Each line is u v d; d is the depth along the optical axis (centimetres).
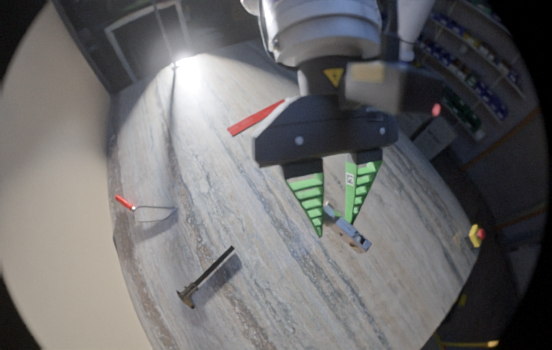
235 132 65.6
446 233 46.8
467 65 90.3
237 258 46.0
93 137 54.3
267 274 44.1
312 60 11.4
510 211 90.6
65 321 14.5
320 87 11.9
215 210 52.1
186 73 87.8
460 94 113.5
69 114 39.9
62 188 30.6
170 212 51.4
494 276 84.9
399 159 61.5
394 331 34.0
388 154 62.4
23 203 16.2
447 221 48.9
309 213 17.6
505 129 77.7
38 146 23.8
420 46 111.0
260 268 44.8
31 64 18.8
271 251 47.0
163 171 58.1
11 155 14.4
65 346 10.8
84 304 21.7
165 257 45.0
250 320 38.2
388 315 36.7
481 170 123.4
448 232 46.9
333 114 12.8
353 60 10.7
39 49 20.9
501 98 70.9
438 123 115.8
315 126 12.8
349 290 41.4
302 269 44.7
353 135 13.7
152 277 41.9
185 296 39.8
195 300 40.0
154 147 63.1
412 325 33.9
